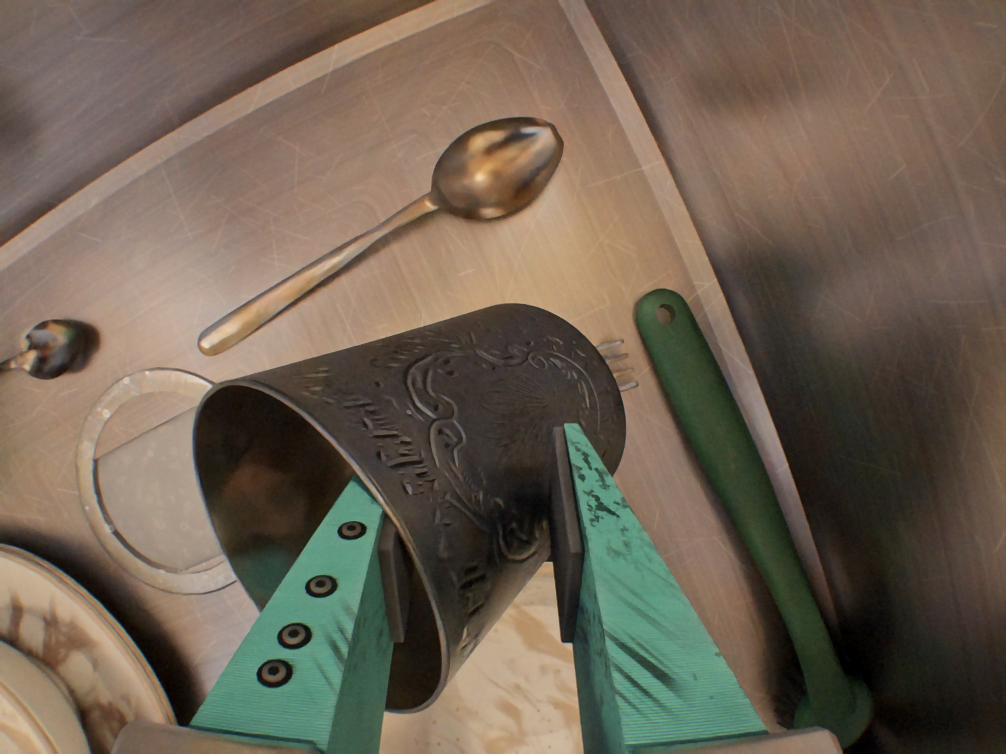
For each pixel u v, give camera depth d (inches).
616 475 11.14
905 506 7.46
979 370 5.09
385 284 10.77
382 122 10.51
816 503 10.61
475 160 10.49
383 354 4.57
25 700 8.25
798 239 7.59
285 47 9.66
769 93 6.61
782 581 10.09
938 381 5.84
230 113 10.33
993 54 3.43
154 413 10.86
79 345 10.47
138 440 10.98
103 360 10.73
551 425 4.90
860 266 6.47
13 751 10.38
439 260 10.76
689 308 10.55
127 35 7.15
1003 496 5.29
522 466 4.49
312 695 2.30
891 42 4.35
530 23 10.41
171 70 8.56
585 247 10.78
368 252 10.72
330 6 9.08
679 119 9.34
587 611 3.19
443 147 10.59
